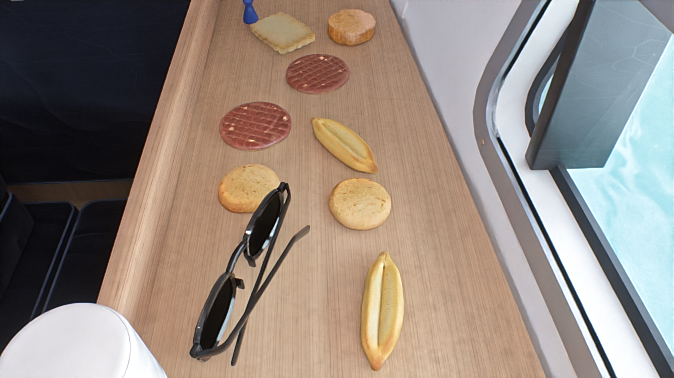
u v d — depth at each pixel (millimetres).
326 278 370
